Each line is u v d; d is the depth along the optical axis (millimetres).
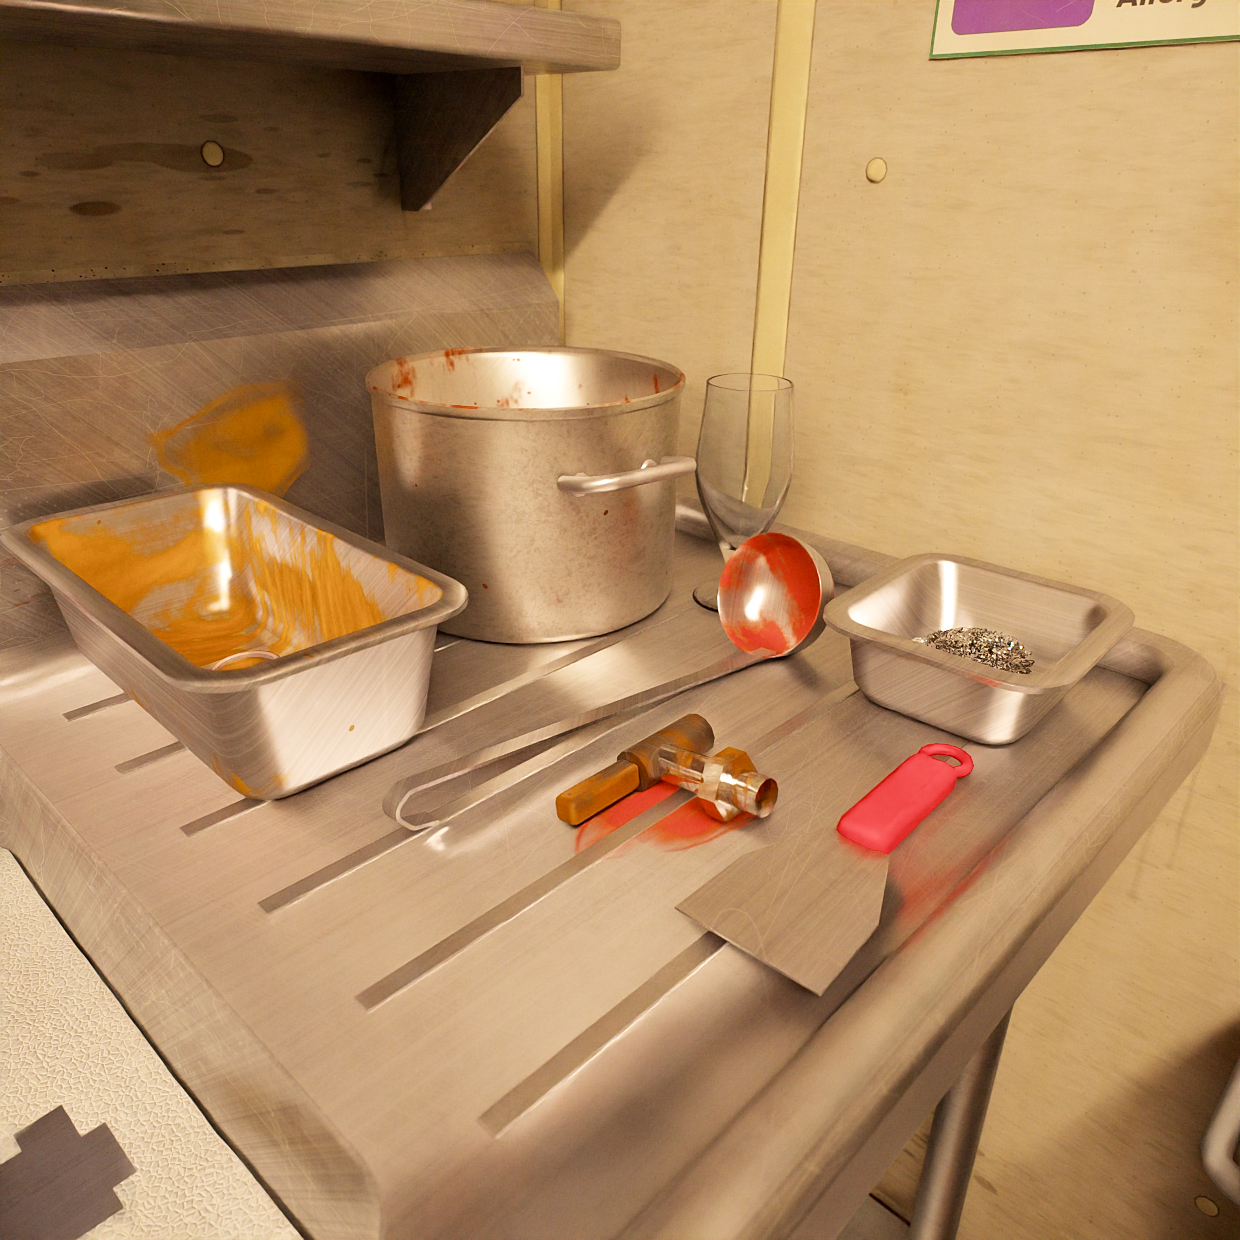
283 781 540
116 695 659
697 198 895
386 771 584
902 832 518
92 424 718
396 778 578
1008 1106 965
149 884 492
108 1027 556
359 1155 362
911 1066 377
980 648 649
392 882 495
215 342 764
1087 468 730
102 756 595
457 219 946
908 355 800
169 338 742
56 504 717
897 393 817
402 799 516
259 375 798
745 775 527
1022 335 733
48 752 598
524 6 703
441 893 488
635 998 427
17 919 632
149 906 477
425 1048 404
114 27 569
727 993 432
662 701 662
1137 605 735
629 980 438
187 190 763
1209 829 749
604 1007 424
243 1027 416
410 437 689
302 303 822
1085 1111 904
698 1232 305
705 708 657
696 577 863
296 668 493
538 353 871
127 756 595
